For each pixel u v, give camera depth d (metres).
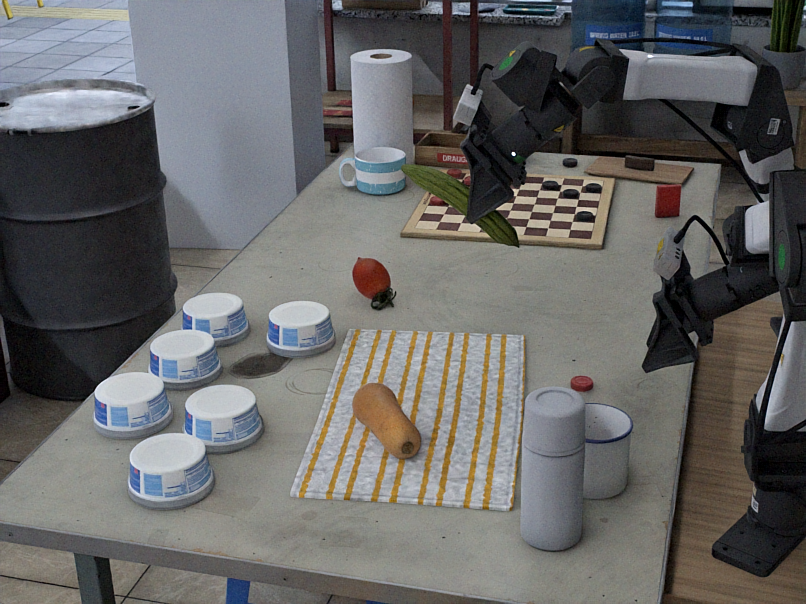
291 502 1.451
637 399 1.658
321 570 1.332
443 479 1.482
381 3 4.860
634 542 1.366
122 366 1.777
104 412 1.589
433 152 2.558
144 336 3.225
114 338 3.168
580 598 1.280
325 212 2.335
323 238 2.214
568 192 2.352
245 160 3.993
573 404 1.300
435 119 4.576
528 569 1.326
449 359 1.766
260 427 1.590
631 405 1.644
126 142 3.020
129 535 1.397
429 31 4.926
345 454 1.538
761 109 1.630
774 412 1.359
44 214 2.993
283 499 1.457
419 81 5.023
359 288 1.937
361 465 1.514
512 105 4.959
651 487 1.465
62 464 1.538
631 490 1.460
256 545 1.375
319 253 2.150
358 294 1.989
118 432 1.586
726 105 1.714
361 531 1.395
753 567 1.363
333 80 4.949
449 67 4.348
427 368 1.743
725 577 1.363
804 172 1.265
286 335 1.783
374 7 4.874
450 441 1.561
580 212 2.254
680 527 1.450
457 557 1.348
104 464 1.536
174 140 3.994
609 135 4.619
